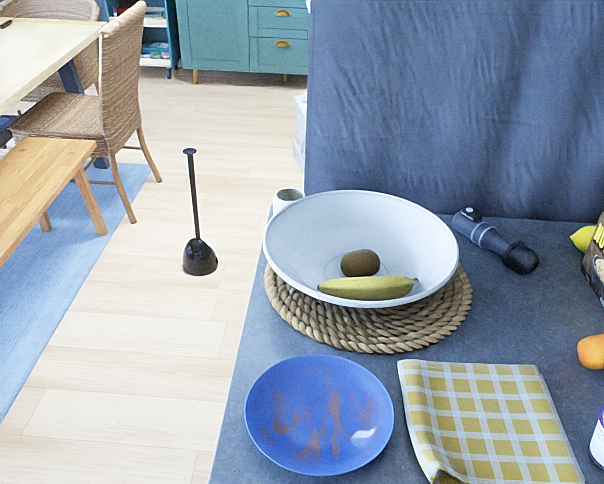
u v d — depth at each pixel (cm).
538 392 81.4
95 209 258.0
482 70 107.2
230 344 215.3
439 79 109.3
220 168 326.0
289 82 439.2
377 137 116.8
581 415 79.8
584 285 103.0
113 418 187.2
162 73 448.3
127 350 211.5
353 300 84.0
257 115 387.3
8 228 193.8
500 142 116.1
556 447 74.1
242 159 335.5
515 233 115.9
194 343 215.2
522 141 115.5
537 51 105.3
